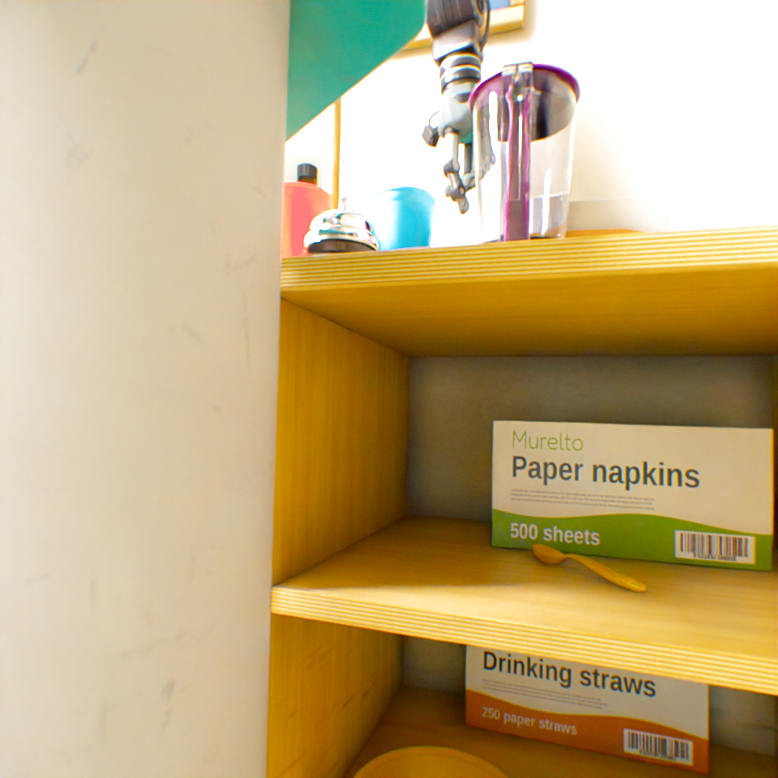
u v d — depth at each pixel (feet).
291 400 1.573
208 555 0.642
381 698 2.390
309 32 0.956
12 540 0.520
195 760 0.625
